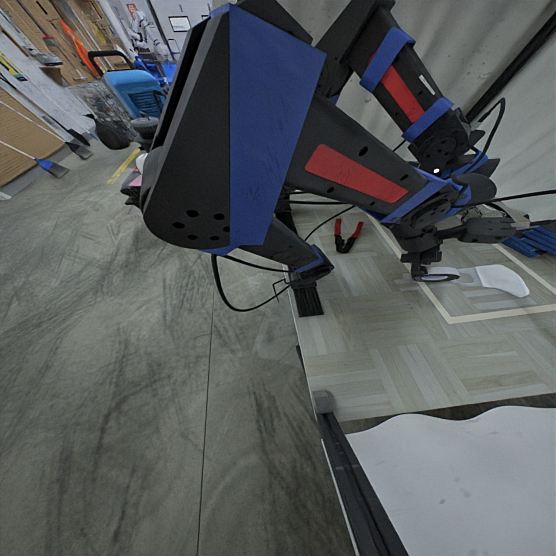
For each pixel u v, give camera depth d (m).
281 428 0.751
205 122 0.050
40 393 0.852
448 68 0.523
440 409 0.774
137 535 0.598
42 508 0.638
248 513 0.619
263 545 0.579
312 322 0.380
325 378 0.317
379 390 0.304
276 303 1.106
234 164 0.065
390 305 0.398
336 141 0.082
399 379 0.313
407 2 0.410
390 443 0.237
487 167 0.257
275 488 0.652
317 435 0.735
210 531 0.598
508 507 0.143
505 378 0.309
